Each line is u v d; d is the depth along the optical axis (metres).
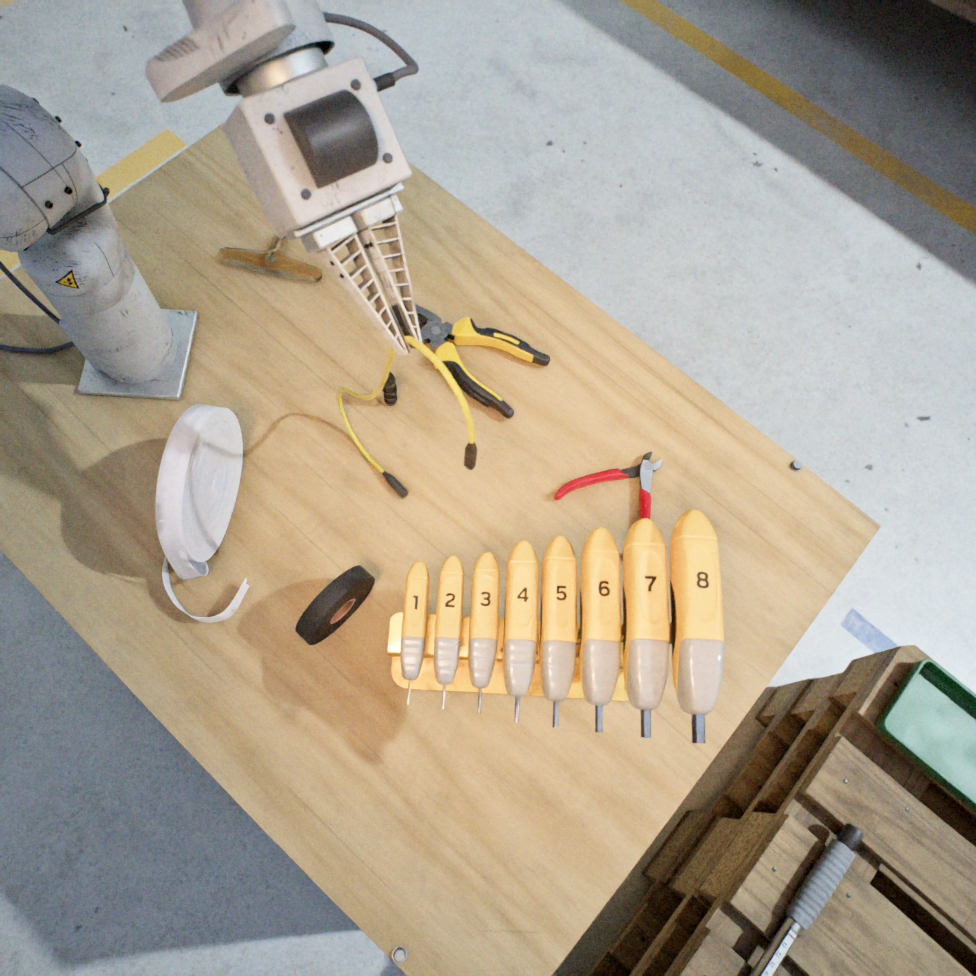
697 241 1.875
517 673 0.600
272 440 0.861
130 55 1.970
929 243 1.927
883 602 1.579
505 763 0.756
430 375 0.903
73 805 1.344
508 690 0.608
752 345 1.779
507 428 0.886
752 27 2.164
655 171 1.946
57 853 1.316
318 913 1.312
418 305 0.936
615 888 0.723
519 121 1.975
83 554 0.801
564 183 1.911
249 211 0.969
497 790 0.747
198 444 0.700
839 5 2.212
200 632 0.781
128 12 2.019
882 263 1.893
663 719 0.781
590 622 0.577
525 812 0.742
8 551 0.797
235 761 0.740
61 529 0.809
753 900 0.970
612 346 0.934
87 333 0.765
